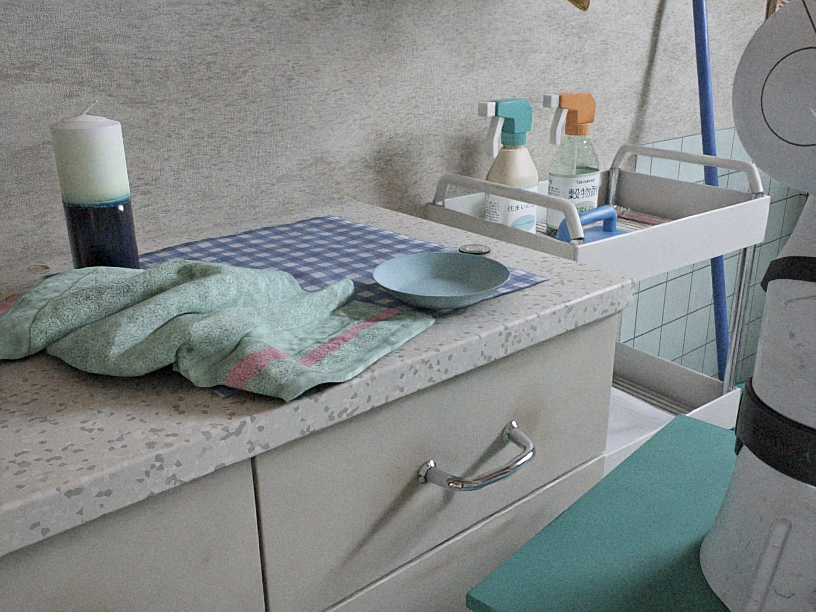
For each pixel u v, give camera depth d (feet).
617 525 1.959
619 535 1.922
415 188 3.648
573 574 1.791
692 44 4.810
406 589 2.101
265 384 1.608
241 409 1.607
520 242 3.235
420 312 2.097
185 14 2.740
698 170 5.235
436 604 2.206
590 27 4.152
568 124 3.751
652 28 4.505
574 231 3.015
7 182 2.511
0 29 2.386
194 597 1.645
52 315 1.843
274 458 1.686
